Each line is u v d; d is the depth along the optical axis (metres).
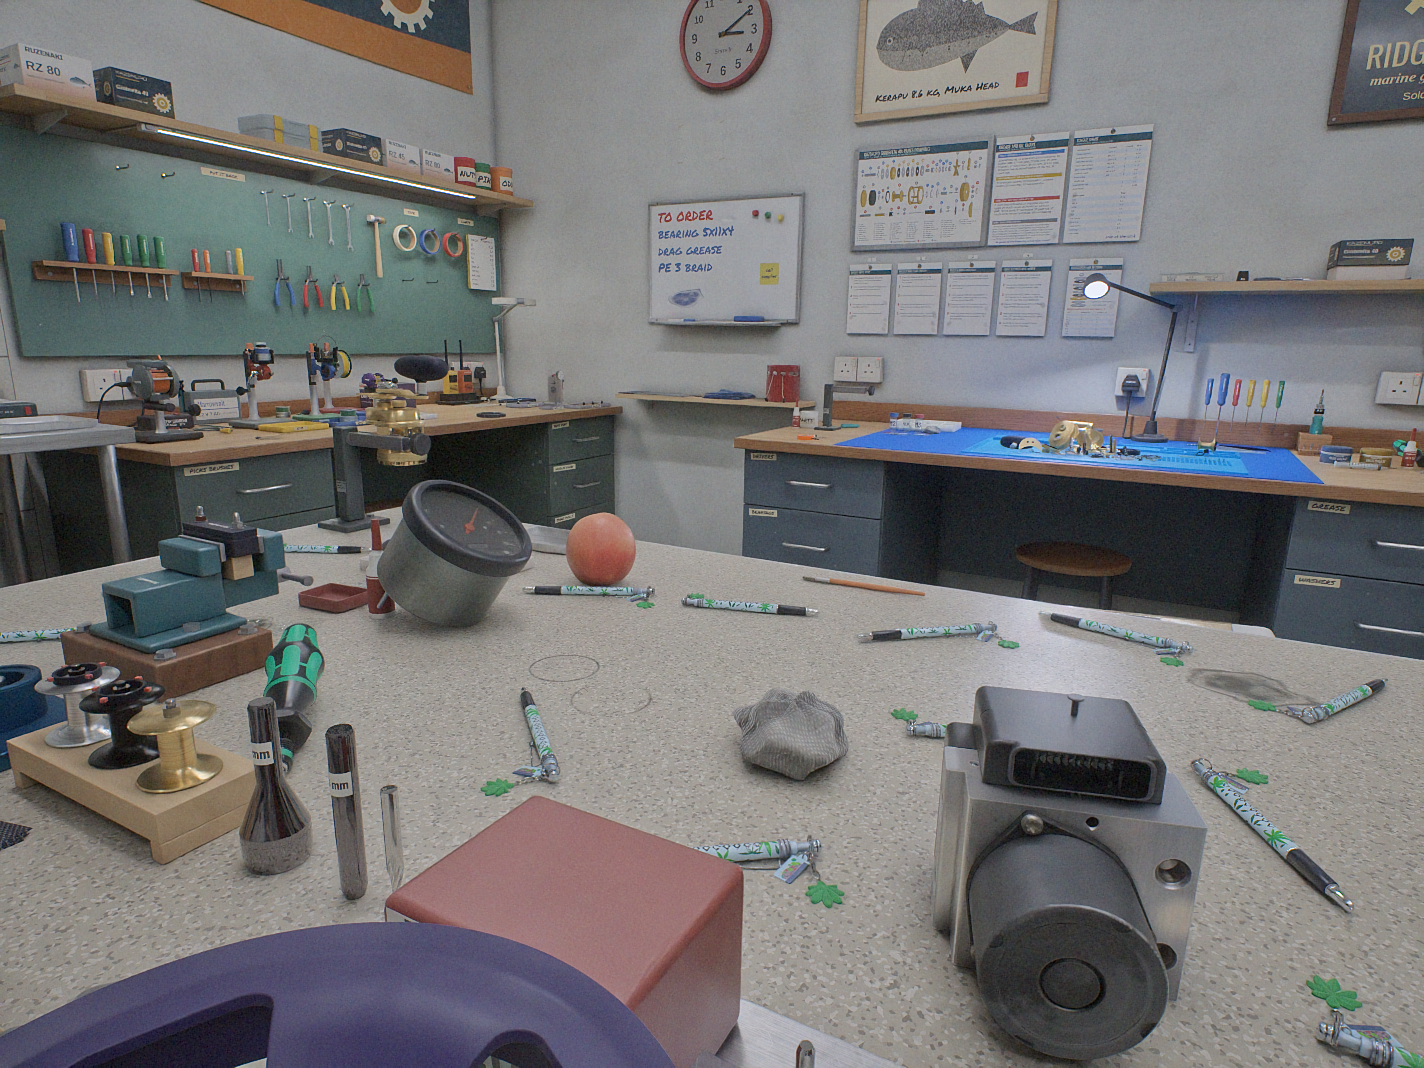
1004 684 0.688
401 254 3.125
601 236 3.349
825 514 2.335
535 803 0.336
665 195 3.177
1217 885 0.435
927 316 2.790
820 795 0.515
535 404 3.294
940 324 2.786
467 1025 0.161
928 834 0.476
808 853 0.449
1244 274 2.285
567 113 3.312
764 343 3.102
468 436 3.278
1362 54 2.138
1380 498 1.706
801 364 3.048
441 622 0.774
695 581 0.965
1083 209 2.509
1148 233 2.451
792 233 2.955
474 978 0.175
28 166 2.098
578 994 0.170
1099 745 0.360
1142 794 0.352
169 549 0.694
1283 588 1.844
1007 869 0.337
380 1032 0.161
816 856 0.454
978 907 0.339
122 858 0.441
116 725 0.478
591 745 0.573
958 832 0.385
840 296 2.930
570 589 0.902
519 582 0.949
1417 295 2.189
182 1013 0.163
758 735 0.538
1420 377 2.193
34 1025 0.159
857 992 0.359
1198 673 0.719
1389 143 2.157
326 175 2.727
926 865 0.448
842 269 2.907
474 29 3.329
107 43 2.237
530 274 3.554
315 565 1.003
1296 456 2.202
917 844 0.466
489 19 3.390
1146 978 0.303
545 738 0.562
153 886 0.419
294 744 0.555
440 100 3.227
